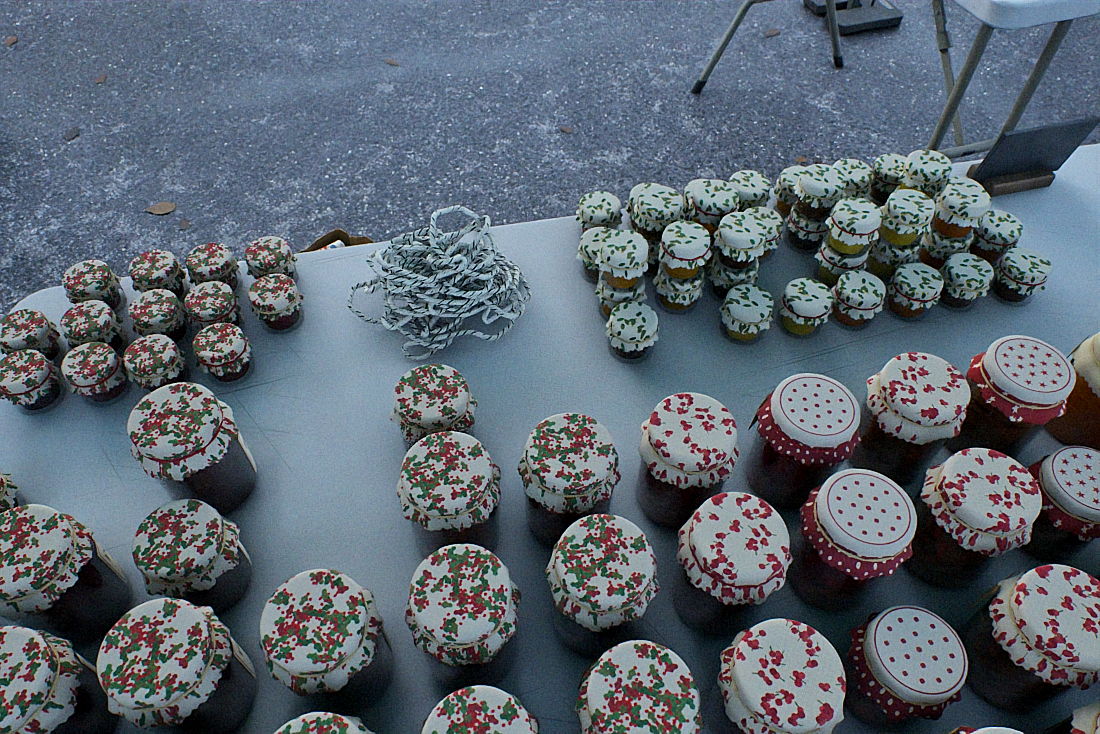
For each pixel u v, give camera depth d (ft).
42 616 1.804
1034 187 3.127
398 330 2.658
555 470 1.892
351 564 2.114
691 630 1.998
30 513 1.818
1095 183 3.166
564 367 2.553
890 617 1.739
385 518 2.203
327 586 1.704
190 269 2.639
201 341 2.429
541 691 1.902
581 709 1.609
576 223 3.011
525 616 2.022
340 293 2.771
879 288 2.574
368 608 1.723
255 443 2.365
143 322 2.485
